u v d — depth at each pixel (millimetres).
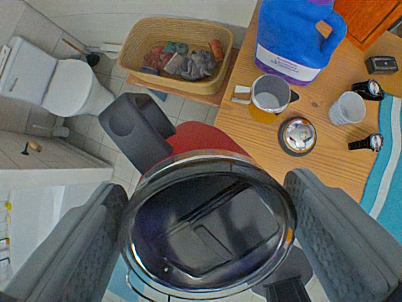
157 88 968
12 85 899
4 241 1129
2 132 1008
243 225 84
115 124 85
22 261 1306
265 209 83
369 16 274
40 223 1469
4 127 1050
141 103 132
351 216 51
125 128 87
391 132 337
